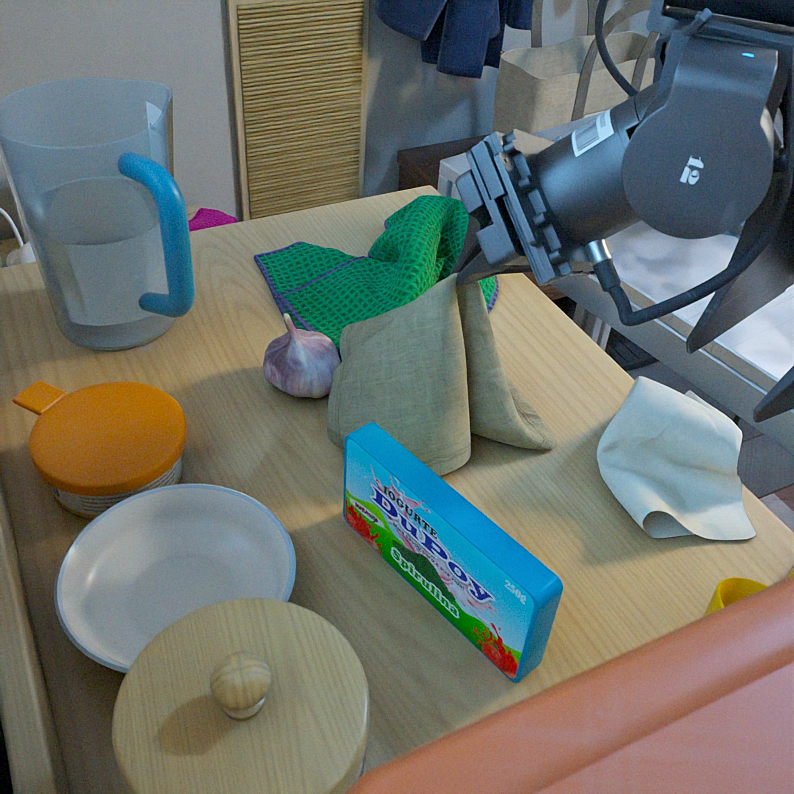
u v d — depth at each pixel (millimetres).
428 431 561
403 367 558
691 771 204
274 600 355
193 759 303
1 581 432
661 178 353
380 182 1887
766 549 551
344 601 505
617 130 420
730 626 231
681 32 365
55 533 530
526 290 755
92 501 524
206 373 649
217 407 622
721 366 708
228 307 713
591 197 432
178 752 305
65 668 464
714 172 345
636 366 2078
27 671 396
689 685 217
